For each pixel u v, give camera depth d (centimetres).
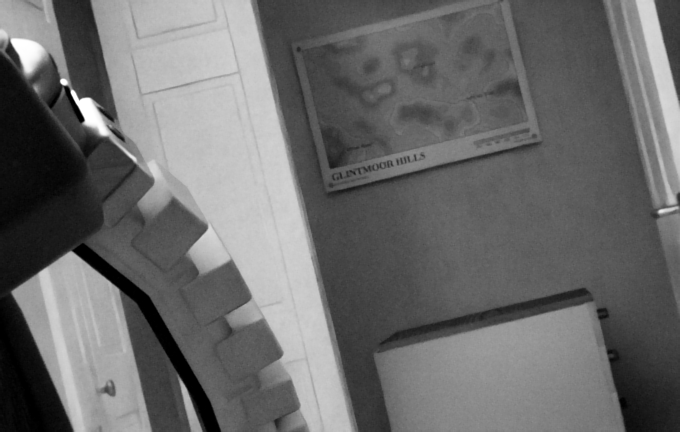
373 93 642.1
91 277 386.0
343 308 644.2
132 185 36.2
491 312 594.0
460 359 547.6
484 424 546.7
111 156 35.7
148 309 37.3
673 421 634.0
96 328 380.0
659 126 426.7
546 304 548.1
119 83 470.9
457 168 641.6
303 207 509.0
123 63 471.1
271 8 648.1
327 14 646.4
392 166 641.1
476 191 641.0
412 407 548.7
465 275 640.8
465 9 639.9
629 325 635.8
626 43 462.4
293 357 468.7
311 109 643.8
